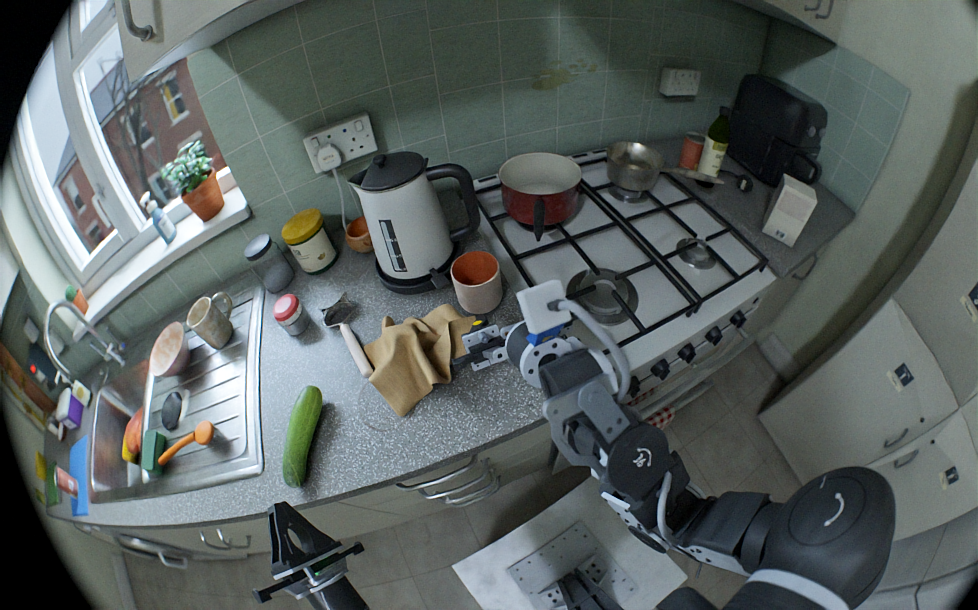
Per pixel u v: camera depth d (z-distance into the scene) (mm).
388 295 613
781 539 133
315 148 561
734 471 1121
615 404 254
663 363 593
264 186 579
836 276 966
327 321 564
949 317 336
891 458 525
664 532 235
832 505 120
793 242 664
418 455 426
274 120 498
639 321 558
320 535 256
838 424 775
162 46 131
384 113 616
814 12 431
